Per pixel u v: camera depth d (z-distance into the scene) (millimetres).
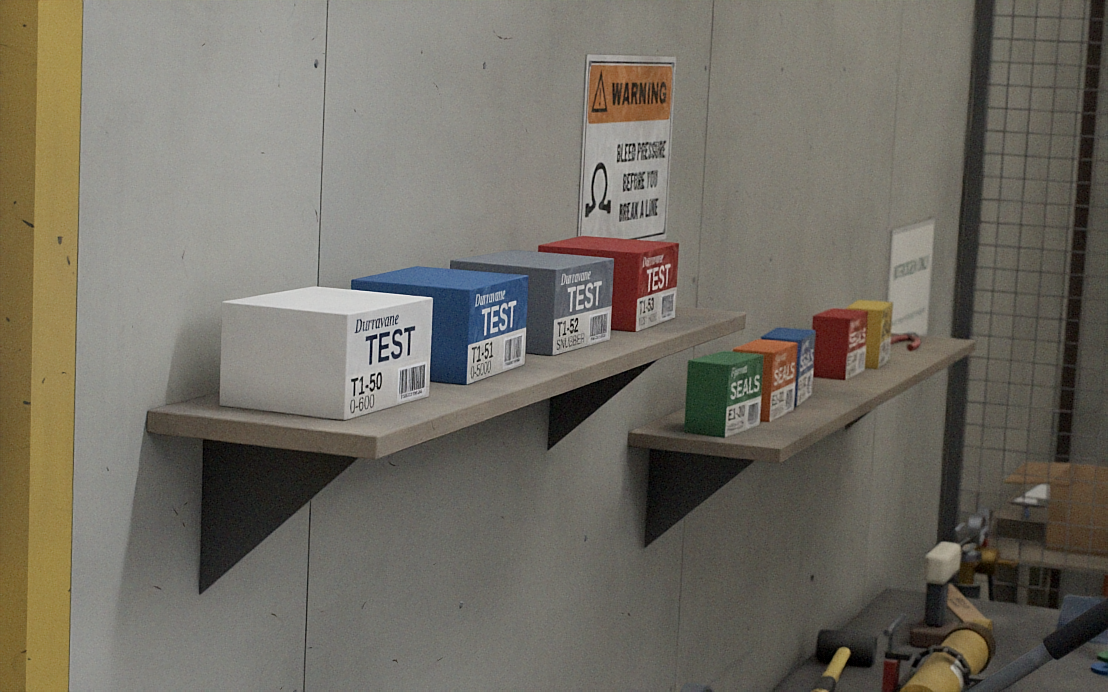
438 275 2244
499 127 2600
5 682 1809
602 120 2909
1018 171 5807
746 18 3464
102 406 1870
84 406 1845
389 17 2306
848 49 4064
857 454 4419
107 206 1850
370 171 2298
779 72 3661
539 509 2831
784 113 3711
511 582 2765
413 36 2363
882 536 4697
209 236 2008
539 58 2694
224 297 2043
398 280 2183
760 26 3537
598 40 2874
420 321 2038
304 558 2239
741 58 3459
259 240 2094
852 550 4454
